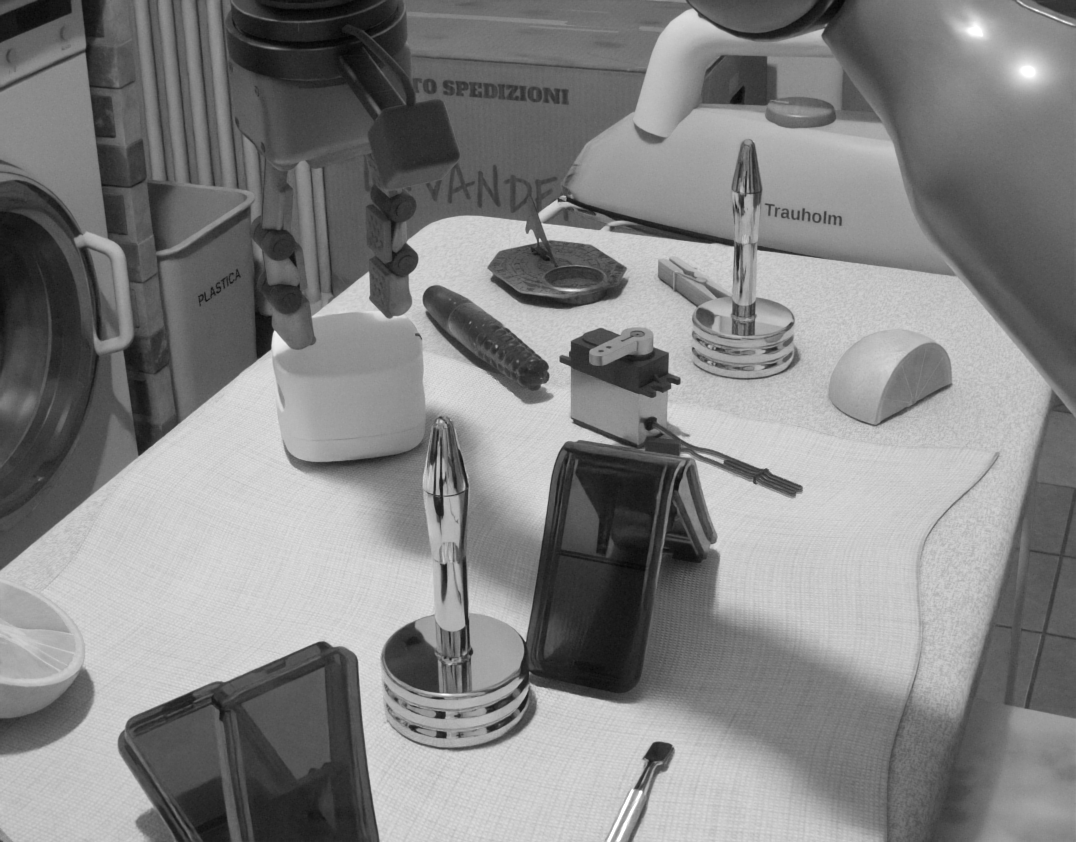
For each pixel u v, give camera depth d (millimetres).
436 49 2041
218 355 2460
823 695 569
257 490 708
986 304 382
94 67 2046
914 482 698
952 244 378
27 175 1895
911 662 582
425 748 550
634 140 1009
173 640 609
